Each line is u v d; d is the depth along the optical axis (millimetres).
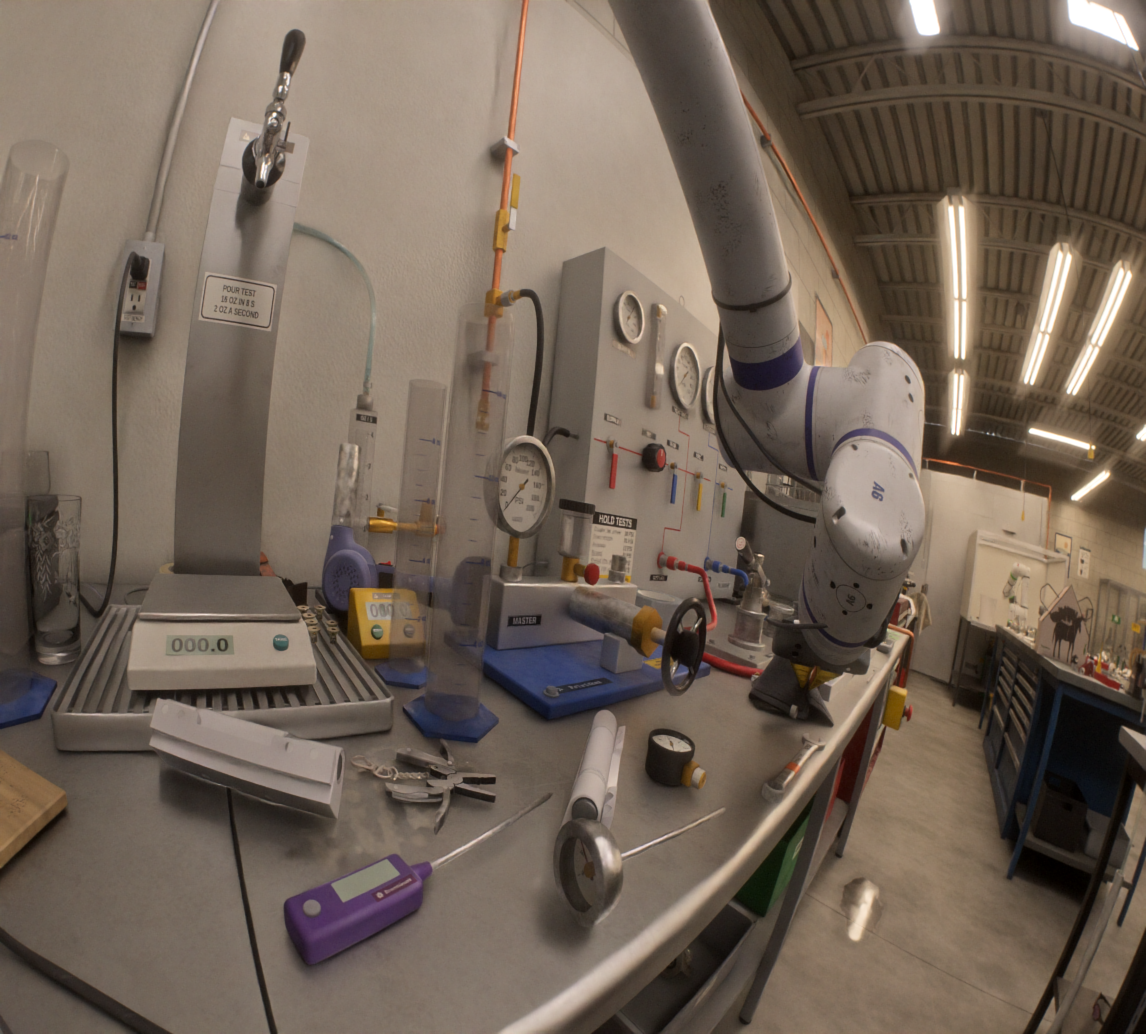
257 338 527
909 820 1832
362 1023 157
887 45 1268
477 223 891
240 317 508
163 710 269
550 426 1047
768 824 323
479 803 326
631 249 1165
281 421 738
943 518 4734
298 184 516
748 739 470
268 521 750
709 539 1289
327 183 705
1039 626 1395
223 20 516
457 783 330
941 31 910
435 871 255
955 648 4314
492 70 841
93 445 553
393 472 874
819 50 1649
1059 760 1131
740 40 1468
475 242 896
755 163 309
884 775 2350
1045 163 889
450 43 774
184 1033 123
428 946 204
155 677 306
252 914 193
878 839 1731
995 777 1908
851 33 1397
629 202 1139
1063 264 981
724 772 399
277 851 239
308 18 604
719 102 284
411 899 218
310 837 258
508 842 290
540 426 1063
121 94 450
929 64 1165
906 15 1032
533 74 902
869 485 295
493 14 812
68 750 240
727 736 475
